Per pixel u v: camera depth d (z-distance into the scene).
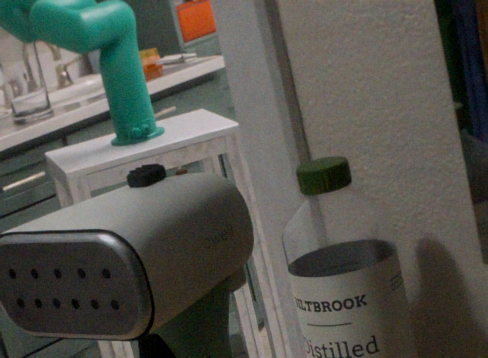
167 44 4.008
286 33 1.013
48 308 0.697
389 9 0.938
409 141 0.970
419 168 0.972
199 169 3.832
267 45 1.012
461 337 1.004
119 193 0.720
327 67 0.997
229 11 1.025
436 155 0.957
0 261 0.707
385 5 0.939
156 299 0.654
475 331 0.992
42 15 3.016
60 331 0.698
